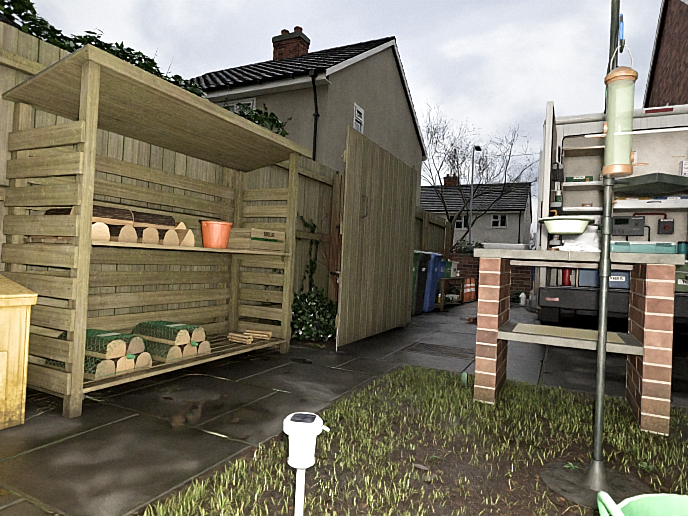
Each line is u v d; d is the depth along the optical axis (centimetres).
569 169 478.2
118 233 200.8
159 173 279.3
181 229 242.6
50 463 141.3
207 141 279.6
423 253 583.6
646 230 445.1
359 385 248.4
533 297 725.1
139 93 211.3
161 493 126.8
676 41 1021.5
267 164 338.9
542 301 440.7
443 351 356.2
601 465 141.2
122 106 221.6
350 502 126.9
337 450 161.2
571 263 249.1
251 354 311.8
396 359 317.6
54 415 181.9
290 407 205.0
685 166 410.5
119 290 277.2
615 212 457.2
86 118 180.4
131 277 263.9
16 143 199.9
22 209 205.1
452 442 173.5
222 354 259.3
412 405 216.5
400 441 169.6
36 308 188.7
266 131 276.1
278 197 331.0
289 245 319.2
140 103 220.9
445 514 123.1
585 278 438.9
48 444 155.3
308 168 474.2
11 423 167.8
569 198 477.3
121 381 199.3
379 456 156.5
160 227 231.0
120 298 257.8
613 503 65.3
